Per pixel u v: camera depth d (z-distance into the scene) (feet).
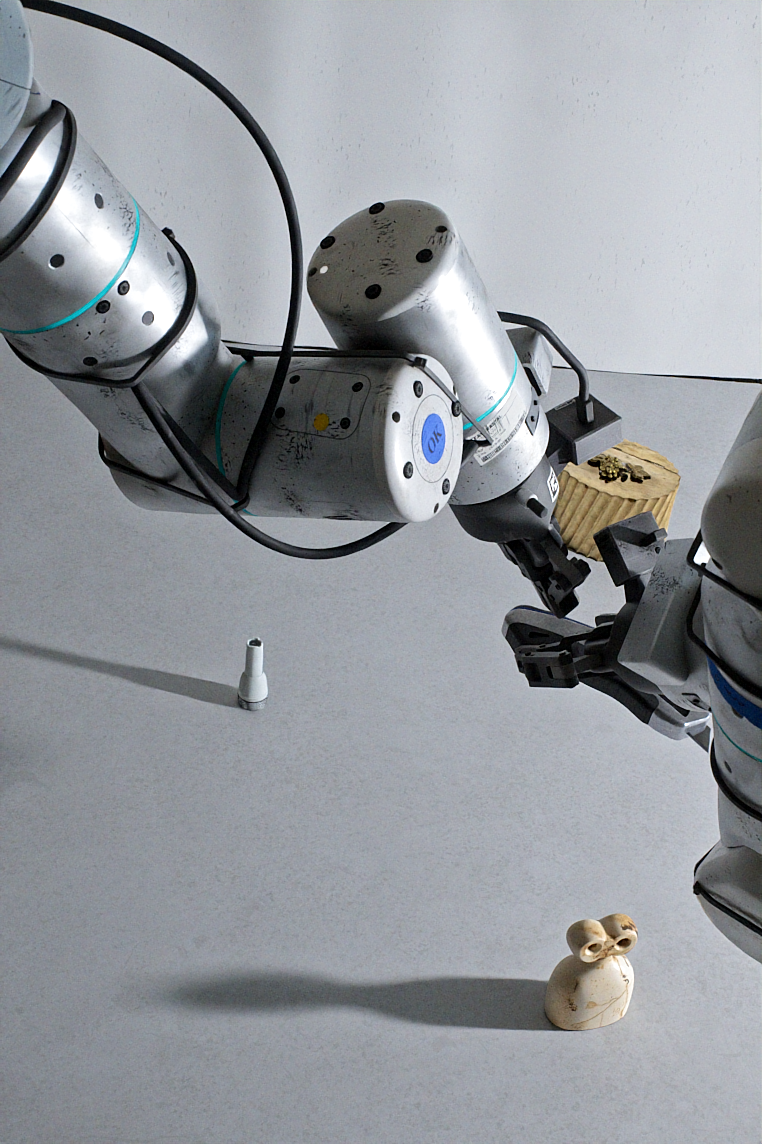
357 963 4.511
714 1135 4.179
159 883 4.676
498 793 5.034
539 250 6.651
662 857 4.881
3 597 5.568
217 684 5.316
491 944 4.592
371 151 6.427
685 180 6.450
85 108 6.345
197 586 5.682
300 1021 4.355
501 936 4.616
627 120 6.318
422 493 3.435
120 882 4.669
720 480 2.639
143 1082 4.182
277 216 6.576
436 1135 4.125
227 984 4.429
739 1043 4.397
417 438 3.400
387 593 5.723
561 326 6.833
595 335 6.843
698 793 5.092
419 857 4.816
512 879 4.777
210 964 4.475
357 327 3.483
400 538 5.965
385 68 6.237
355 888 4.711
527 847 4.875
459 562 5.882
